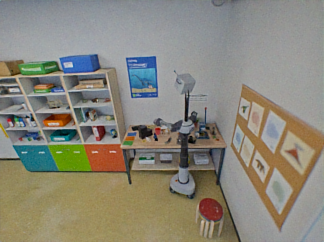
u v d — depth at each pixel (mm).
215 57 2476
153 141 2588
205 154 3070
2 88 2640
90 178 3134
